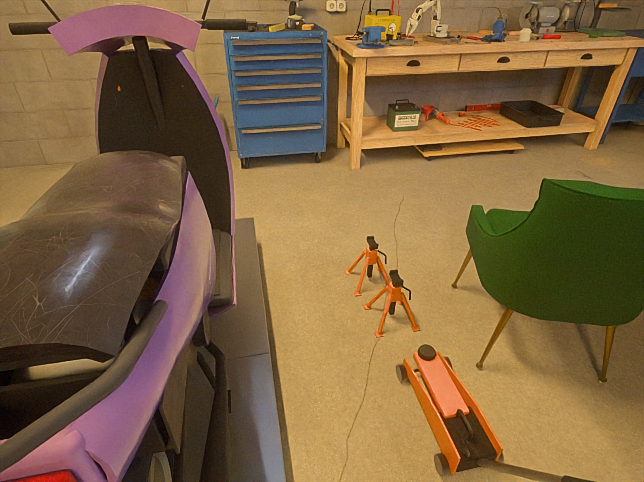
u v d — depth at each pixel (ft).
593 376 5.140
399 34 9.189
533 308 4.380
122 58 4.178
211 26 4.023
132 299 1.679
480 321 5.928
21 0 8.530
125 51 4.202
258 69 8.875
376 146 10.131
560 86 12.271
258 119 9.448
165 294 2.113
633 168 10.455
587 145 11.521
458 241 7.649
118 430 1.553
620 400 4.857
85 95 9.775
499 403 4.817
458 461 3.895
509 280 4.391
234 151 11.296
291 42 8.569
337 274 6.817
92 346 1.501
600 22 11.402
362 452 4.326
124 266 1.755
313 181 9.748
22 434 1.197
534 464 4.229
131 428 1.621
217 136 4.686
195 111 4.585
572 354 5.431
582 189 3.364
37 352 1.507
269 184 9.605
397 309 6.128
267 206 8.728
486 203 8.879
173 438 2.073
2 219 8.239
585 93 12.249
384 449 4.353
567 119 11.230
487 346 5.057
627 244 3.509
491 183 9.698
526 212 5.416
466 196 9.145
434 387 4.567
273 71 8.820
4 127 9.802
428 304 6.222
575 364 5.294
